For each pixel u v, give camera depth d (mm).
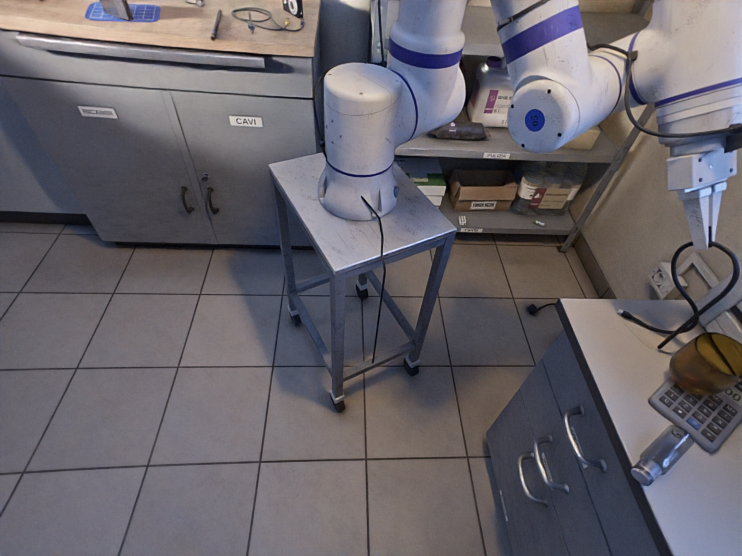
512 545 1105
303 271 1792
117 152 1413
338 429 1360
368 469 1287
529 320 1715
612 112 630
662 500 589
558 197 1865
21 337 1491
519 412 1064
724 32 521
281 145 1418
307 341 1566
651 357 742
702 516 581
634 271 1624
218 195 1566
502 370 1552
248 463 1272
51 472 1222
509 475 1124
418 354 1412
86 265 1721
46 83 1240
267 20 1259
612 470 706
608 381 703
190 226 1676
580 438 797
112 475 1226
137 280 1691
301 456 1297
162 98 1281
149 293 1654
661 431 654
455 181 1854
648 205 1558
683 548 554
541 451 948
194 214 1630
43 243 1780
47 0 1190
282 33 1205
